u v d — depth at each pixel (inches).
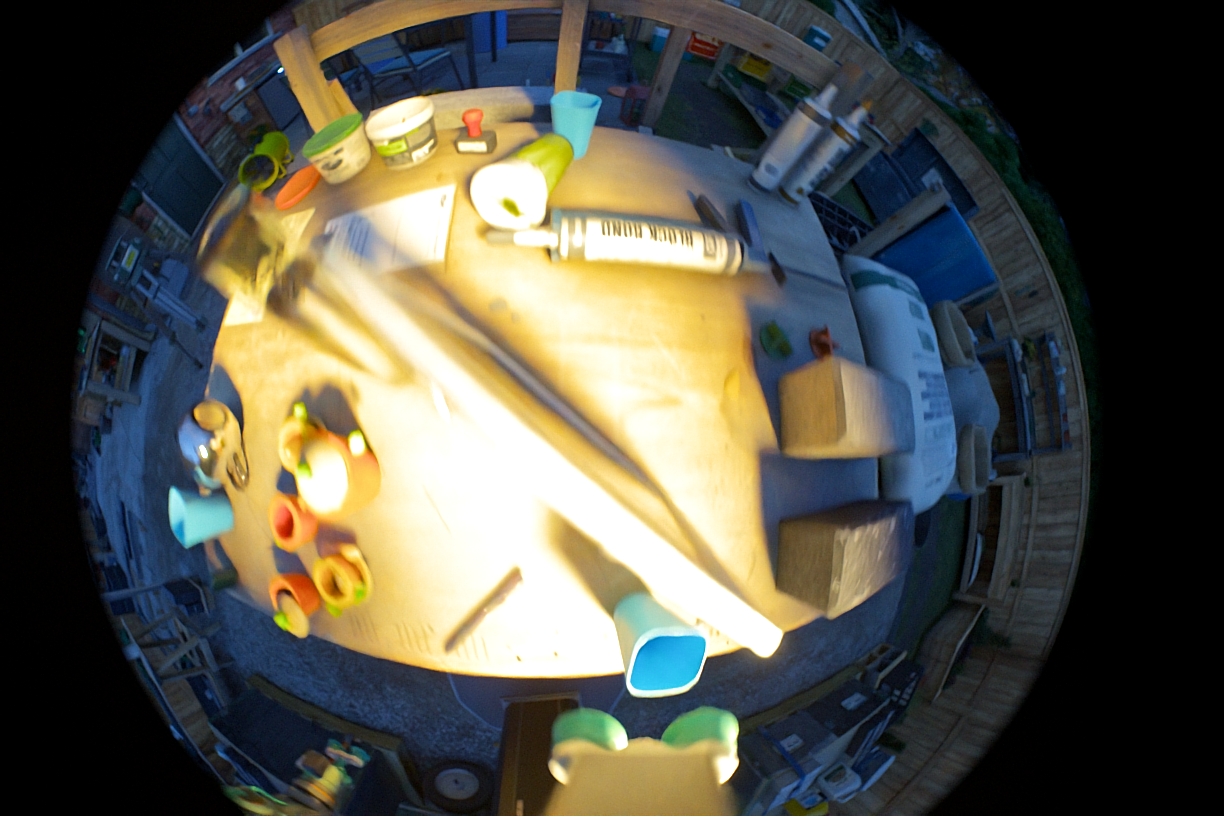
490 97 17.18
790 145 11.02
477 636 10.27
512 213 11.66
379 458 10.78
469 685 26.40
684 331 13.17
